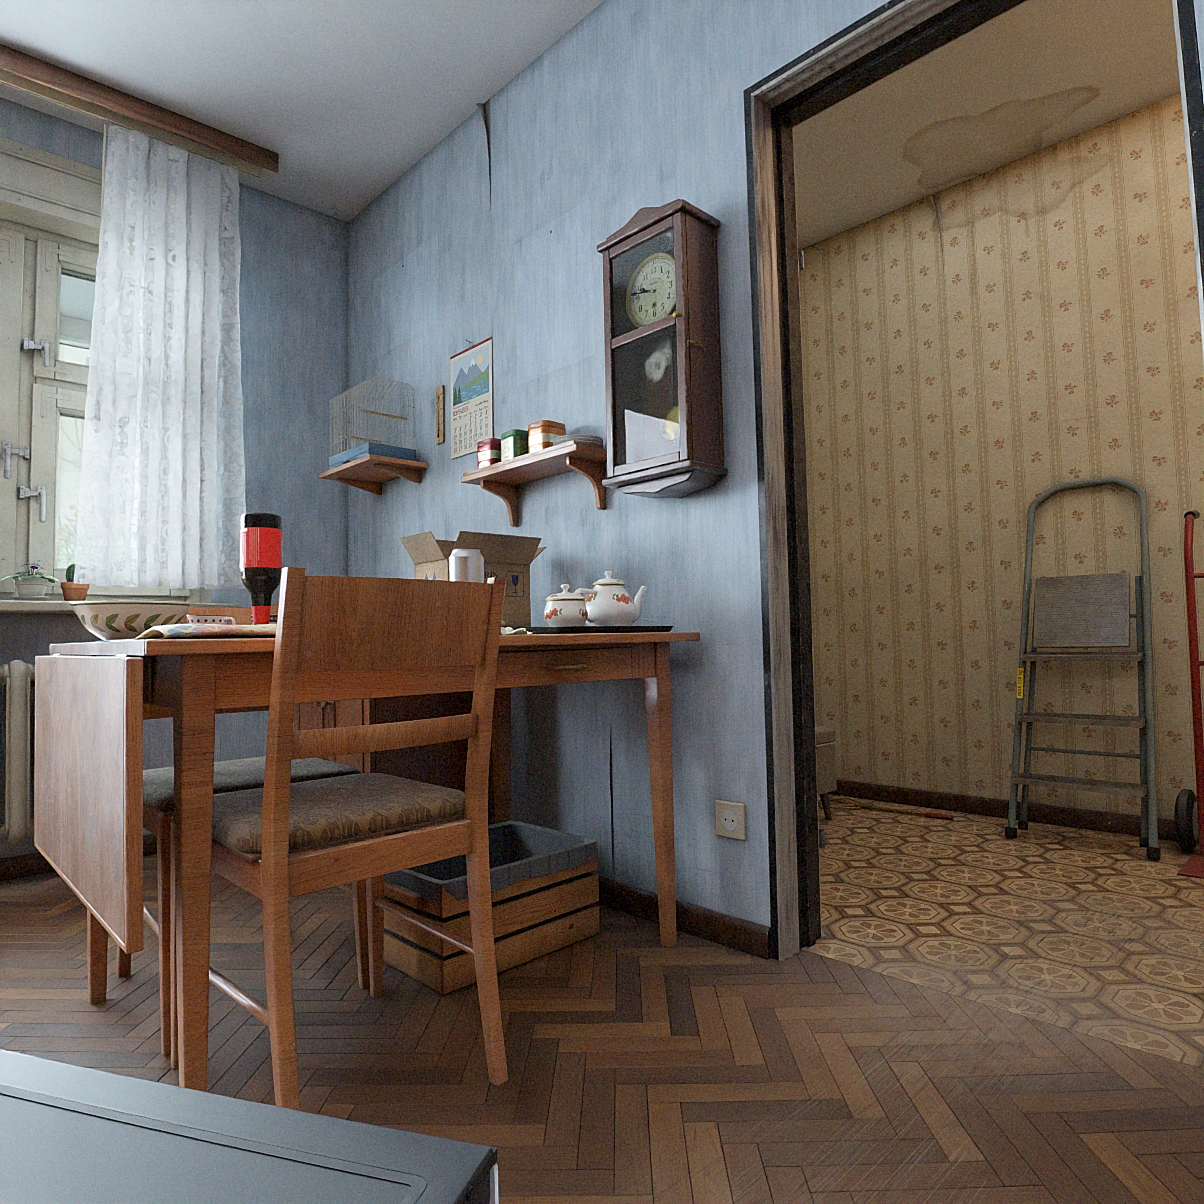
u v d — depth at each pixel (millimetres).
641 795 2063
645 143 2097
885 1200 987
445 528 2776
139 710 1046
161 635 1173
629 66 2147
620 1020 1488
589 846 1915
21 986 1663
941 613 3218
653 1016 1501
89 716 1203
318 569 3234
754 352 1826
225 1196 335
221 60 2415
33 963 1786
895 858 2516
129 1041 1427
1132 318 2737
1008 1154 1066
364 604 1129
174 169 2908
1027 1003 1506
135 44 2333
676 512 1994
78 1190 338
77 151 2684
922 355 3294
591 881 1918
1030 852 2536
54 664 1439
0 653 2473
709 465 1823
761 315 1816
